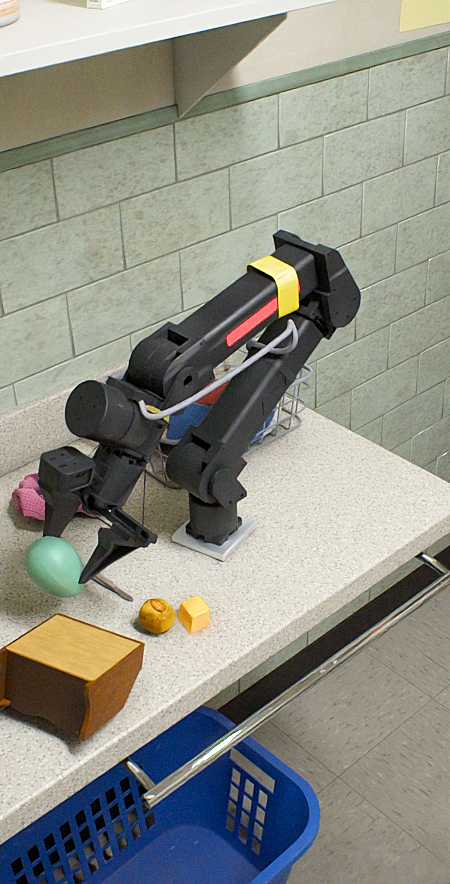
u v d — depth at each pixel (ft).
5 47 3.190
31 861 6.223
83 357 4.874
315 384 6.218
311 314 4.082
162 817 6.498
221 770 6.302
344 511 4.501
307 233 5.593
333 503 4.550
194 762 3.578
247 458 4.851
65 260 4.568
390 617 4.147
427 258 6.461
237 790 6.822
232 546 4.272
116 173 4.560
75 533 4.417
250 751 6.028
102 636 3.653
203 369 3.760
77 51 3.284
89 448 4.950
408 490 4.617
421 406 7.146
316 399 6.279
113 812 6.608
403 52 5.499
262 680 7.192
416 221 6.222
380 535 4.360
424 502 4.541
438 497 4.569
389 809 6.672
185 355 3.664
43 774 3.380
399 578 7.977
